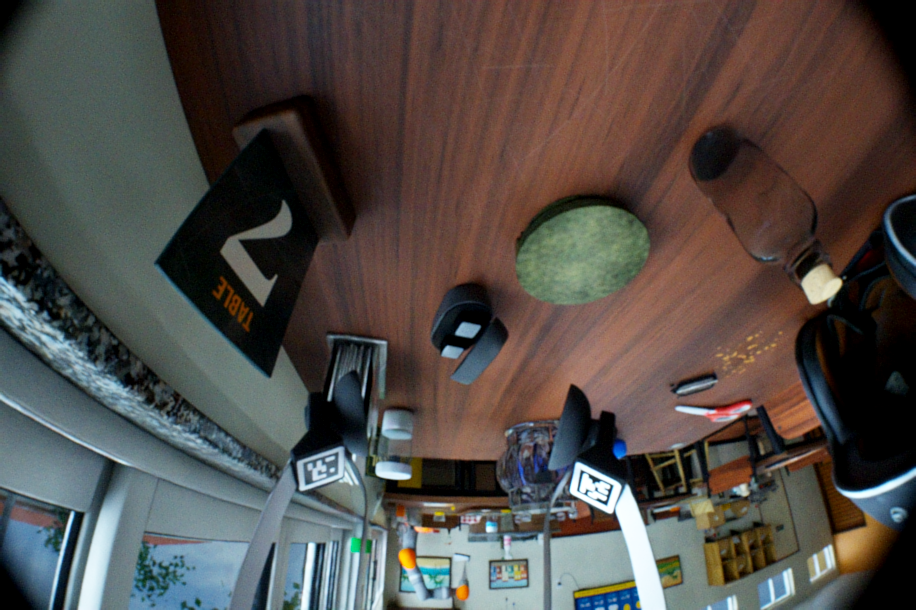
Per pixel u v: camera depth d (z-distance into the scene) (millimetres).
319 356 339
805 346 249
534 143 162
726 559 2961
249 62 128
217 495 326
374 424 334
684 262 219
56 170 103
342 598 1086
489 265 231
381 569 2803
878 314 211
